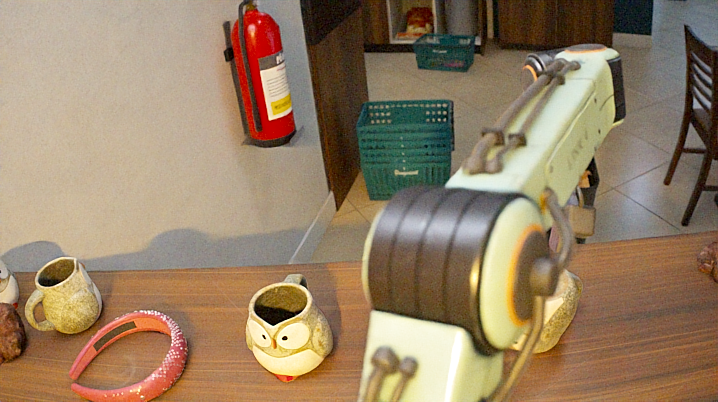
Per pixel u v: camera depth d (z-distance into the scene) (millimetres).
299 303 690
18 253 969
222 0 1656
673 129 3271
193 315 760
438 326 210
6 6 868
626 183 2797
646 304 686
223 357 689
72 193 1122
